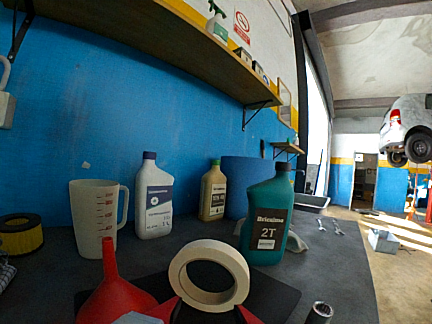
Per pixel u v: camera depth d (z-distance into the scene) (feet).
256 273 0.893
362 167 19.617
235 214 1.970
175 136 1.923
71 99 1.053
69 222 1.096
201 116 2.204
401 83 9.502
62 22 0.810
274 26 4.172
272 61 3.942
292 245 1.261
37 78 0.796
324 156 15.992
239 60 1.626
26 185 0.822
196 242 0.635
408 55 6.262
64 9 0.688
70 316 0.356
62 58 0.915
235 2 2.607
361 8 4.683
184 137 2.023
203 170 2.304
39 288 0.401
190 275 0.836
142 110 1.583
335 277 0.772
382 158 13.011
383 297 2.462
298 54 5.739
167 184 1.345
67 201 1.091
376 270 3.748
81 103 1.125
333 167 17.335
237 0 2.656
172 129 1.883
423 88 8.333
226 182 2.085
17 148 0.755
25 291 0.341
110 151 1.378
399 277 2.967
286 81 4.792
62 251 0.735
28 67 0.716
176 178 1.977
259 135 3.457
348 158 16.010
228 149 2.688
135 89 1.493
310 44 6.199
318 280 0.773
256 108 3.037
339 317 0.460
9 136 0.695
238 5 2.690
